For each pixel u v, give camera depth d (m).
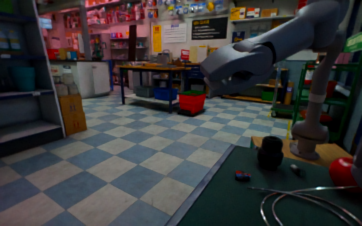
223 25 4.490
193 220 0.329
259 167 0.505
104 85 4.429
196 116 3.043
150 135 2.211
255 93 4.490
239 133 2.355
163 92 3.309
